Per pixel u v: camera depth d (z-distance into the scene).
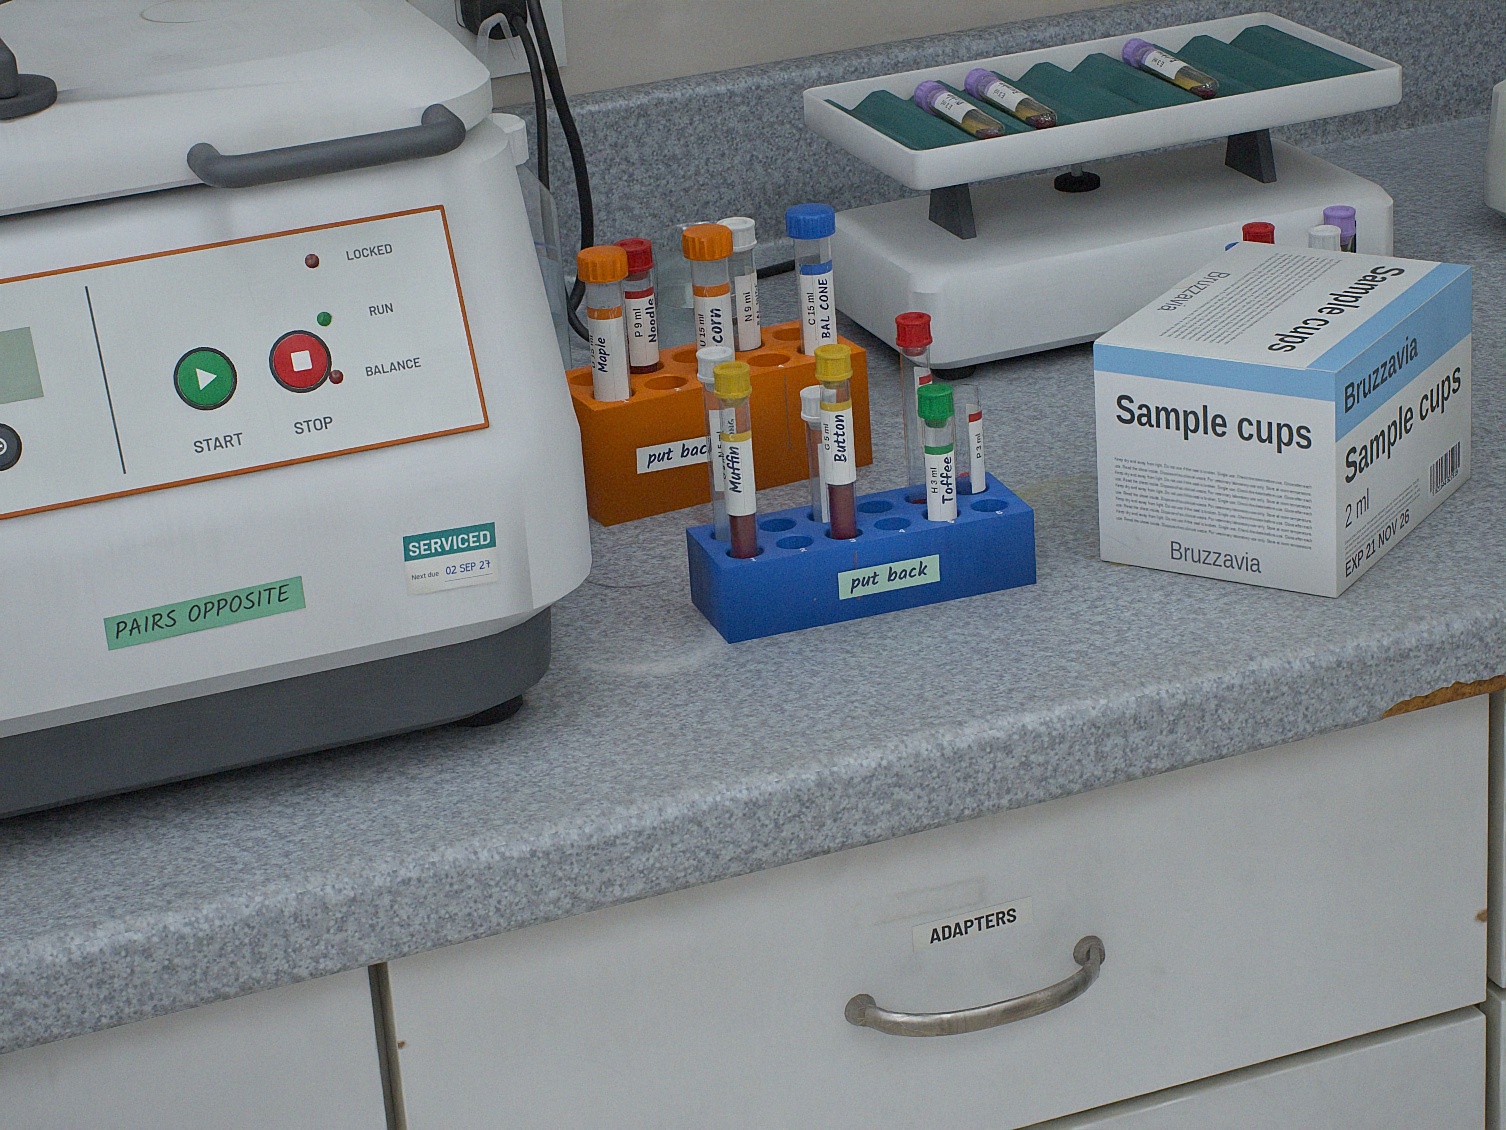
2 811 1.370
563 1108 1.461
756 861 1.409
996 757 1.434
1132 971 1.544
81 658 1.343
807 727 1.439
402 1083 1.430
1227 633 1.496
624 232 1.990
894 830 1.428
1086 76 1.902
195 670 1.361
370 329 1.365
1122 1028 1.552
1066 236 1.817
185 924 1.330
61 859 1.376
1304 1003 1.584
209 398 1.343
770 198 2.015
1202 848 1.536
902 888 1.486
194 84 1.361
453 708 1.422
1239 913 1.554
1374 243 1.857
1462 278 1.590
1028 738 1.437
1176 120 1.789
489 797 1.400
